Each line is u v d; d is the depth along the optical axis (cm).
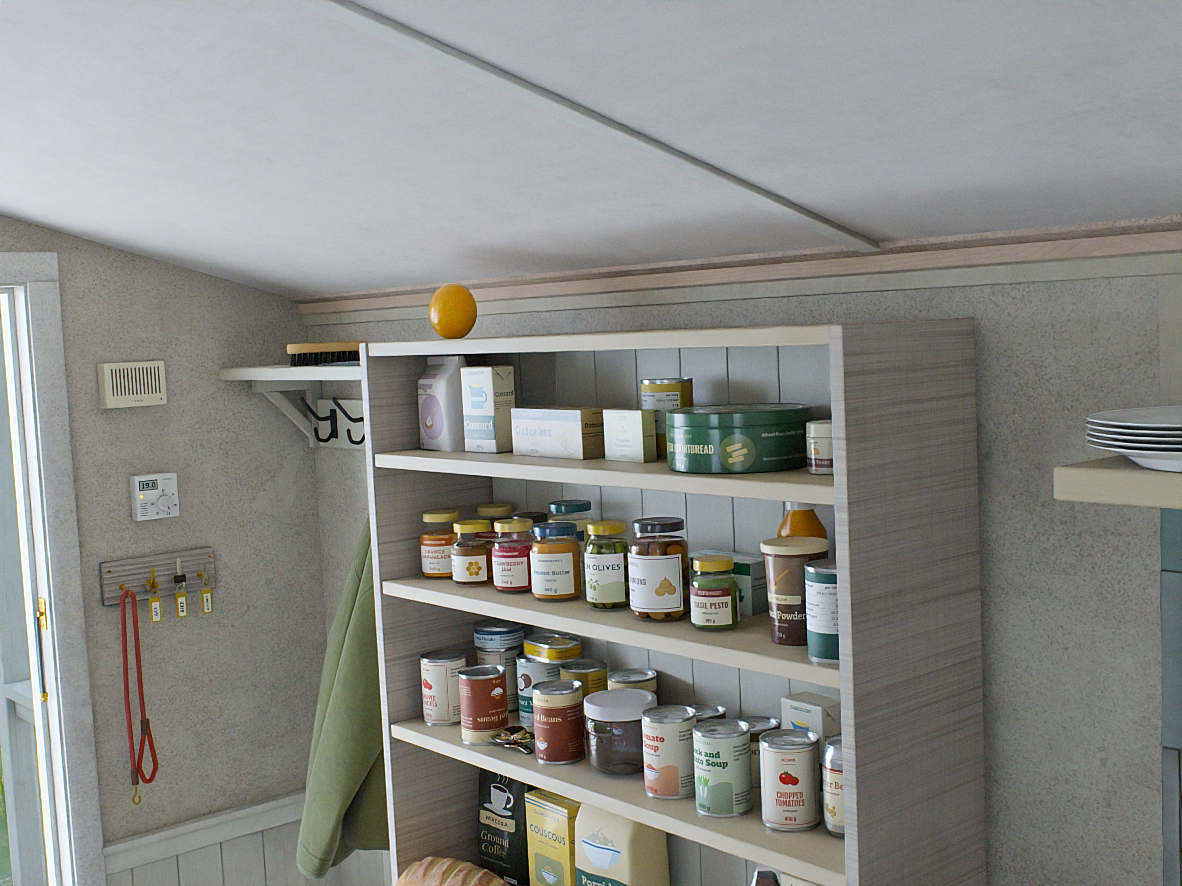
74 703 264.6
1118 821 164.7
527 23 126.0
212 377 283.1
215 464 284.2
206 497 283.2
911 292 180.2
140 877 275.8
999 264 168.8
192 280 279.6
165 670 278.7
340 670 259.2
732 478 169.9
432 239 218.2
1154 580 158.7
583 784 198.1
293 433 295.5
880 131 138.6
